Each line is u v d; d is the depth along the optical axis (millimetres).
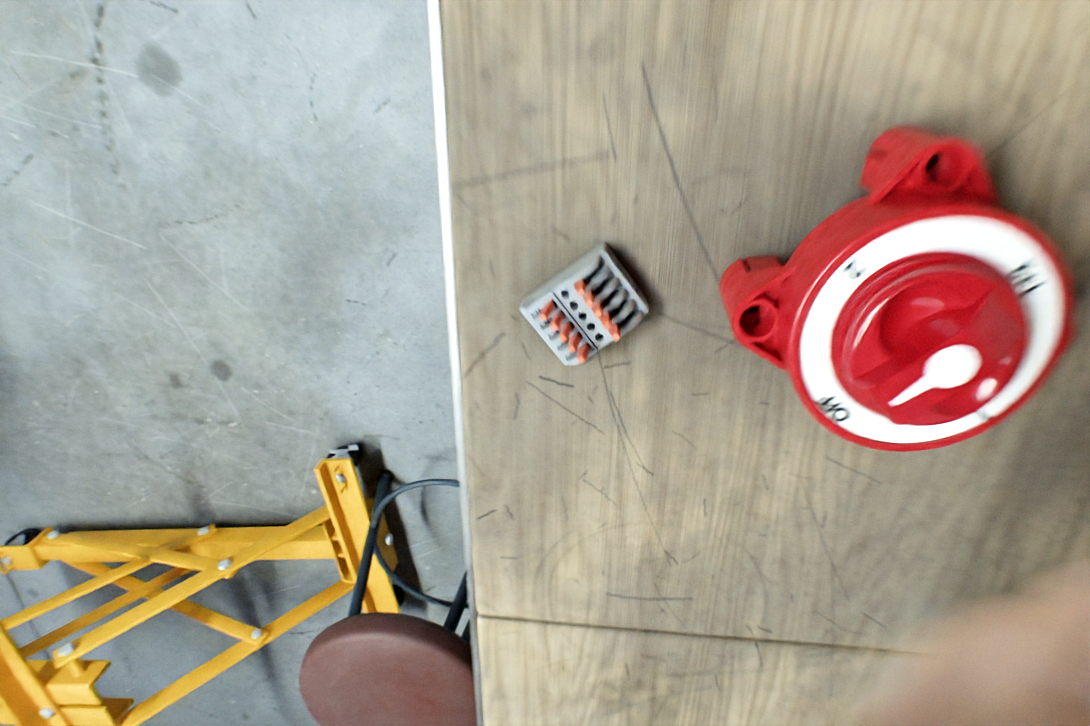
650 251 230
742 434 259
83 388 1410
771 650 310
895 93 200
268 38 1056
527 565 301
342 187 1155
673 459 267
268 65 1075
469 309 246
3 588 1737
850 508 269
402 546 1520
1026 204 210
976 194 185
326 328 1284
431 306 1240
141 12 1057
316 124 1110
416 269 1210
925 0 188
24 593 1737
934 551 275
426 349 1282
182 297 1285
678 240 227
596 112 211
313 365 1324
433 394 1326
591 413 261
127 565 1399
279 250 1220
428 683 923
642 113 210
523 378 257
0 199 1230
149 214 1213
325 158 1134
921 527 270
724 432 259
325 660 932
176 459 1473
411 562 1540
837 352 183
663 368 249
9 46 1102
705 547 286
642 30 199
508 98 212
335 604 1631
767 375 246
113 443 1471
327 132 1114
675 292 236
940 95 199
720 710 332
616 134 214
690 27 198
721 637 312
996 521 265
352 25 1035
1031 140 202
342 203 1168
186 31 1063
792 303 187
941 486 260
